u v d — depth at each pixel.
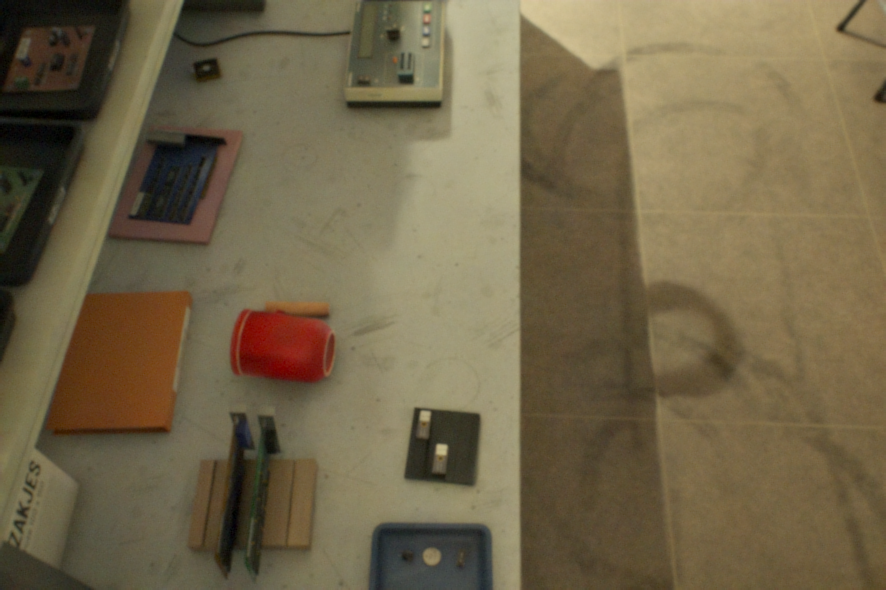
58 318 0.726
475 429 1.000
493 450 0.996
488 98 1.313
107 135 0.840
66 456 1.004
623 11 2.556
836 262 2.038
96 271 1.150
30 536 0.870
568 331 1.950
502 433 1.007
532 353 1.921
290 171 1.241
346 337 1.085
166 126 1.283
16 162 0.817
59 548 0.932
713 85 2.375
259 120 1.299
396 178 1.229
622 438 1.804
